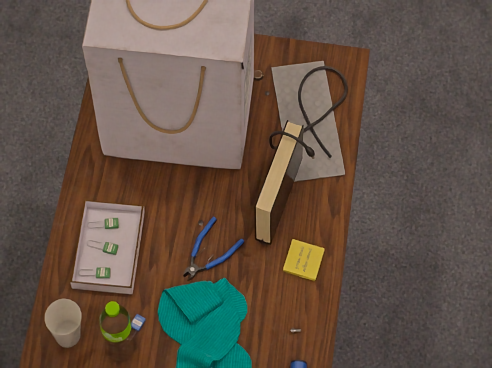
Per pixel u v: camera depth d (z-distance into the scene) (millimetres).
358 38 4289
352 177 3167
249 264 3061
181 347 2945
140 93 2958
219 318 2989
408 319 3827
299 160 3143
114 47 2833
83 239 3090
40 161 4081
